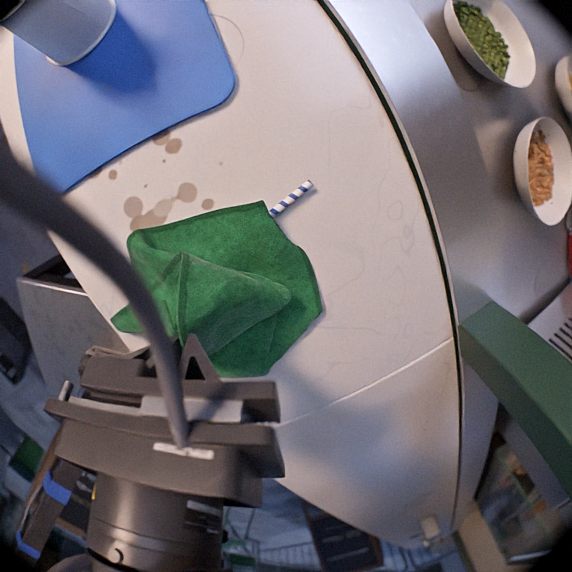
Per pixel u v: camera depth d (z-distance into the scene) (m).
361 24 0.136
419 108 0.165
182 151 0.180
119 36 0.129
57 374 0.440
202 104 0.164
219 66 0.153
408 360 0.274
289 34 0.149
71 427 0.080
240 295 0.177
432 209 0.201
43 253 1.108
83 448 0.073
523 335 0.182
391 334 0.257
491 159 0.241
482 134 0.229
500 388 0.189
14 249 1.071
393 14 0.131
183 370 0.129
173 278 0.197
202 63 0.151
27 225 1.035
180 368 0.130
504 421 0.364
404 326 0.255
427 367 0.282
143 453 0.076
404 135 0.178
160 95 0.157
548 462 0.110
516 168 0.219
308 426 0.301
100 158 0.169
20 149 0.153
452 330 0.266
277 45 0.153
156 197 0.191
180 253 0.175
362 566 1.532
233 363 0.233
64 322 0.394
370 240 0.218
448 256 0.215
